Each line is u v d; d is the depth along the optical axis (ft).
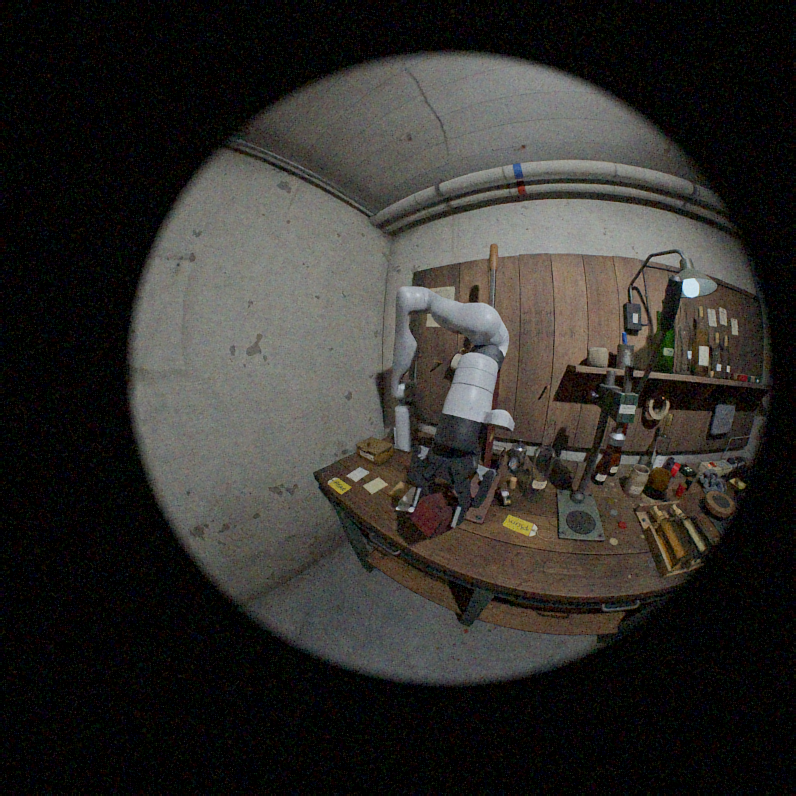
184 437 0.591
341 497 1.411
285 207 1.338
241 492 1.119
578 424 2.059
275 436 1.763
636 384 1.654
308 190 1.508
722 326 0.755
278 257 1.549
